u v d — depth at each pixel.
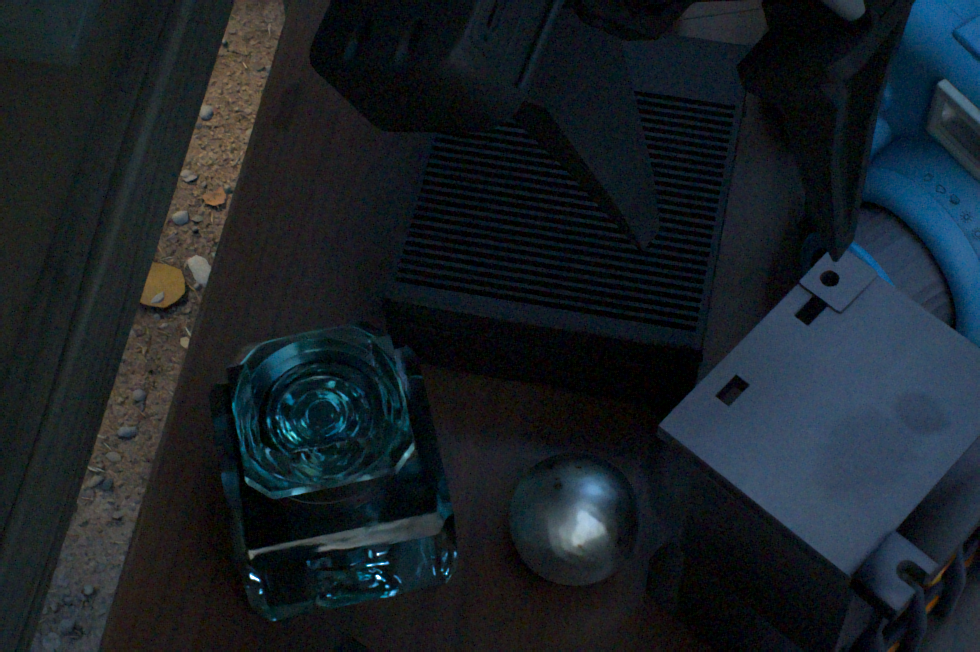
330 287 0.698
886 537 0.514
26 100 0.554
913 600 0.582
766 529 0.528
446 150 0.675
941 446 0.528
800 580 0.534
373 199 0.718
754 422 0.534
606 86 0.550
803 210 0.707
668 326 0.636
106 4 0.612
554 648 0.622
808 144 0.487
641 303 0.637
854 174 0.512
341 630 0.629
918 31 0.605
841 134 0.485
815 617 0.543
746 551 0.548
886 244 0.614
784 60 0.455
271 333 0.689
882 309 0.551
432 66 0.413
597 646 0.622
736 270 0.695
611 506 0.605
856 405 0.536
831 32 0.458
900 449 0.528
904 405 0.535
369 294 0.696
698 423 0.535
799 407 0.536
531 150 0.672
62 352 0.572
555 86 0.535
